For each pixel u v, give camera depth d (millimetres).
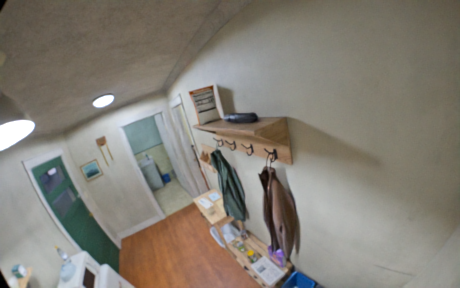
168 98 2588
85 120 1782
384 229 384
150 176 3904
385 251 377
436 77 153
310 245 823
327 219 645
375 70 301
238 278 1394
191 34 855
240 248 1347
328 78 438
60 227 790
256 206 1251
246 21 598
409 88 234
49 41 209
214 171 1515
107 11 312
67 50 341
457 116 122
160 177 4202
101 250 1382
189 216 2741
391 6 170
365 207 454
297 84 549
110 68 801
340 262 628
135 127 3932
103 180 2059
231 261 1658
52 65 334
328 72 429
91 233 1387
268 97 702
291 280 1011
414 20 139
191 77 1360
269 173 770
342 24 314
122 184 2283
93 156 1934
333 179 559
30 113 456
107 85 1076
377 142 368
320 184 626
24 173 504
